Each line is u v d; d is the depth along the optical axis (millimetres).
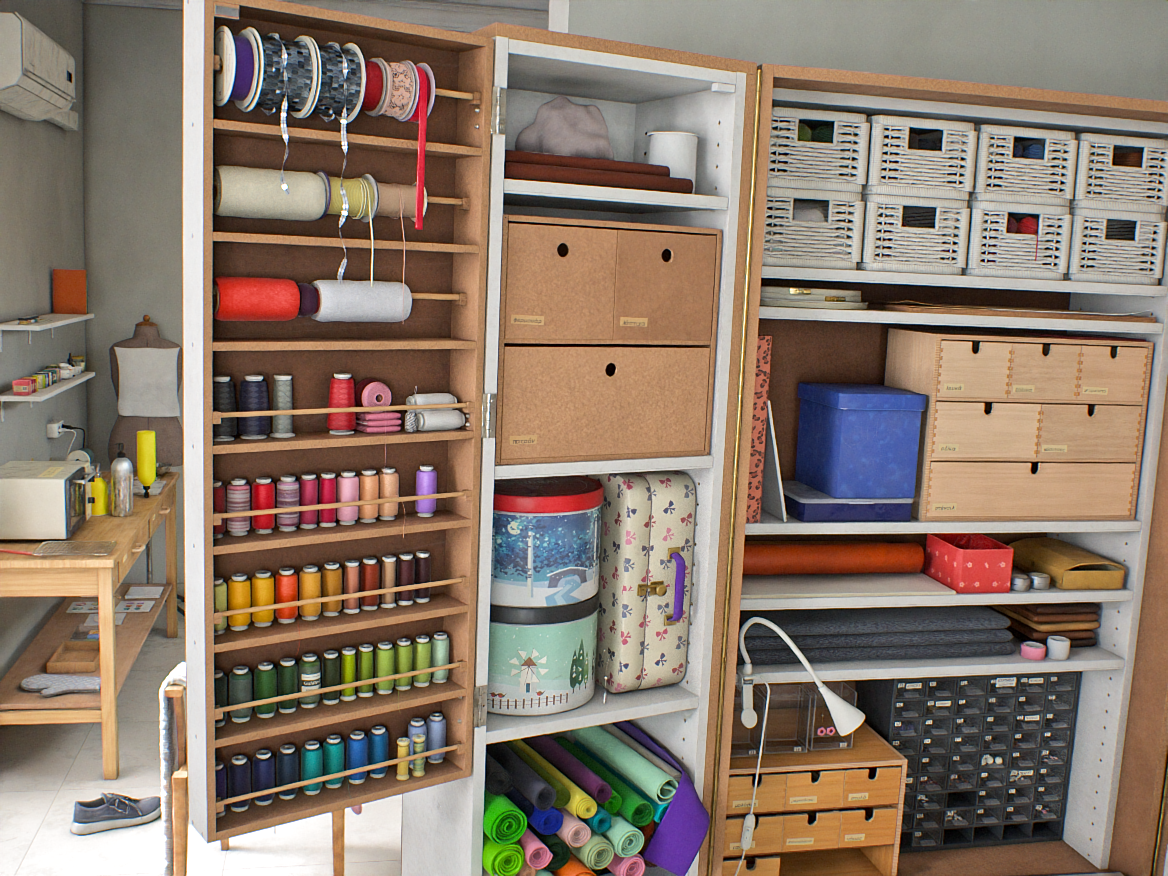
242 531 1422
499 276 1542
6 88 3982
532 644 1682
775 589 1962
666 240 1669
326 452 1504
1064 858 2182
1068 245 1946
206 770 1393
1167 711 2012
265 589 1444
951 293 2210
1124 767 2110
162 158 5903
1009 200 1915
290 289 1386
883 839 2036
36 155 4901
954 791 2188
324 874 3472
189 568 1398
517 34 1504
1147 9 2326
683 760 1857
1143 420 2033
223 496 1398
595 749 1944
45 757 4173
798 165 1831
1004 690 2177
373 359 1526
